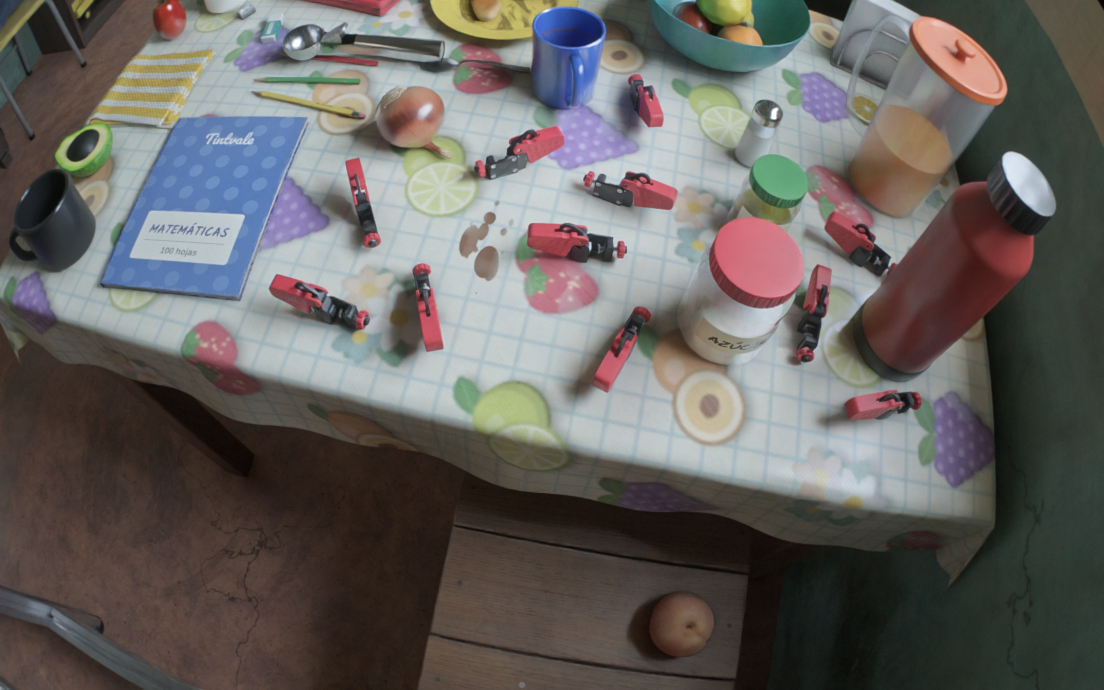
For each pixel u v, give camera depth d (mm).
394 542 1266
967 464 579
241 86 757
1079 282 517
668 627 734
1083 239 511
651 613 806
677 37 732
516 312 628
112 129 727
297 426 691
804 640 1066
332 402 609
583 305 635
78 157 651
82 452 1292
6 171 1674
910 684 682
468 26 791
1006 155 405
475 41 800
